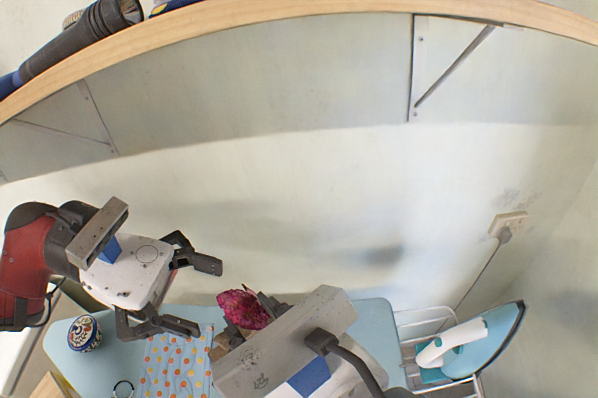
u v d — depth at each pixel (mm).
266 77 367
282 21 311
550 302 542
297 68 356
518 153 409
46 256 229
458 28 287
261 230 592
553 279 544
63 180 527
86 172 505
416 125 400
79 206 261
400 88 362
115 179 514
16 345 536
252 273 718
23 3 244
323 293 144
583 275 420
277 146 446
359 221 556
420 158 442
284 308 238
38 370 575
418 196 501
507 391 648
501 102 349
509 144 399
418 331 1039
